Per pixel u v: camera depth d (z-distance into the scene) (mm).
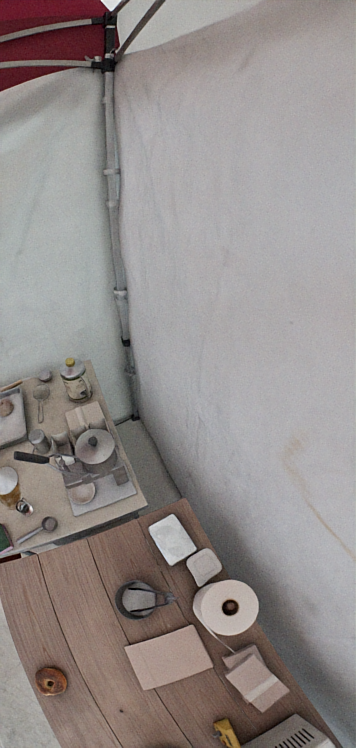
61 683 405
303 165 245
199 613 488
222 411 633
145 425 1848
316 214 281
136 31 330
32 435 917
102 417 1070
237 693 428
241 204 382
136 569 708
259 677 424
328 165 217
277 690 387
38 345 1231
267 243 380
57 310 1165
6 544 683
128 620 595
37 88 496
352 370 296
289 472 465
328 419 350
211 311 573
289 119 223
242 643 547
